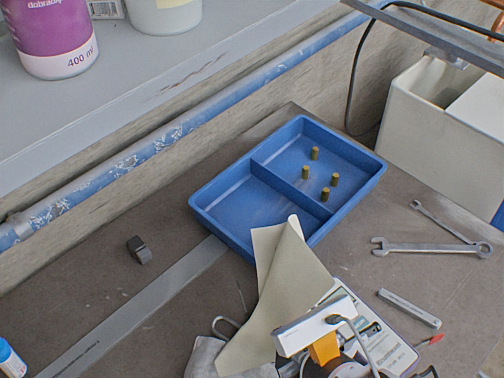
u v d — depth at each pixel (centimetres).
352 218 87.7
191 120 83.3
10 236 67.8
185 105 87.4
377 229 86.2
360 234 85.5
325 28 101.5
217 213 87.8
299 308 62.8
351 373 49.5
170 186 92.4
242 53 49.0
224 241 83.2
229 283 79.1
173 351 71.6
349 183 92.6
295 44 102.1
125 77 42.2
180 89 45.3
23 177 37.8
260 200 89.8
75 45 40.4
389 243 83.3
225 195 90.4
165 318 75.0
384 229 86.2
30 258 79.8
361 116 147.6
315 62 111.7
